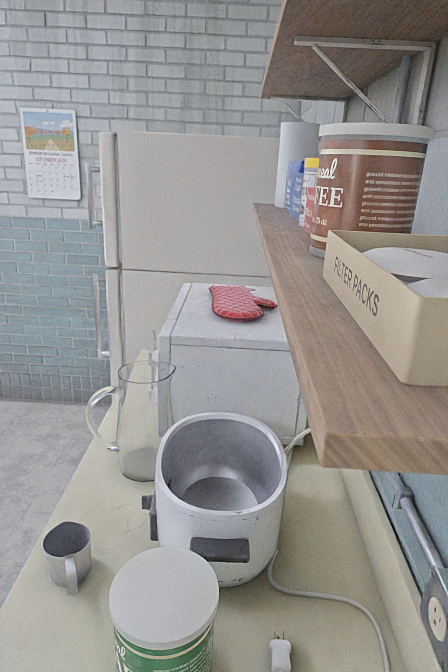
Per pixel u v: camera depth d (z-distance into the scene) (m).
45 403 3.070
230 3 2.229
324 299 0.400
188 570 0.591
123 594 0.554
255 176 1.503
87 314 2.835
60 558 0.712
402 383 0.247
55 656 0.635
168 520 0.717
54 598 0.719
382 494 0.837
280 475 0.777
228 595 0.738
